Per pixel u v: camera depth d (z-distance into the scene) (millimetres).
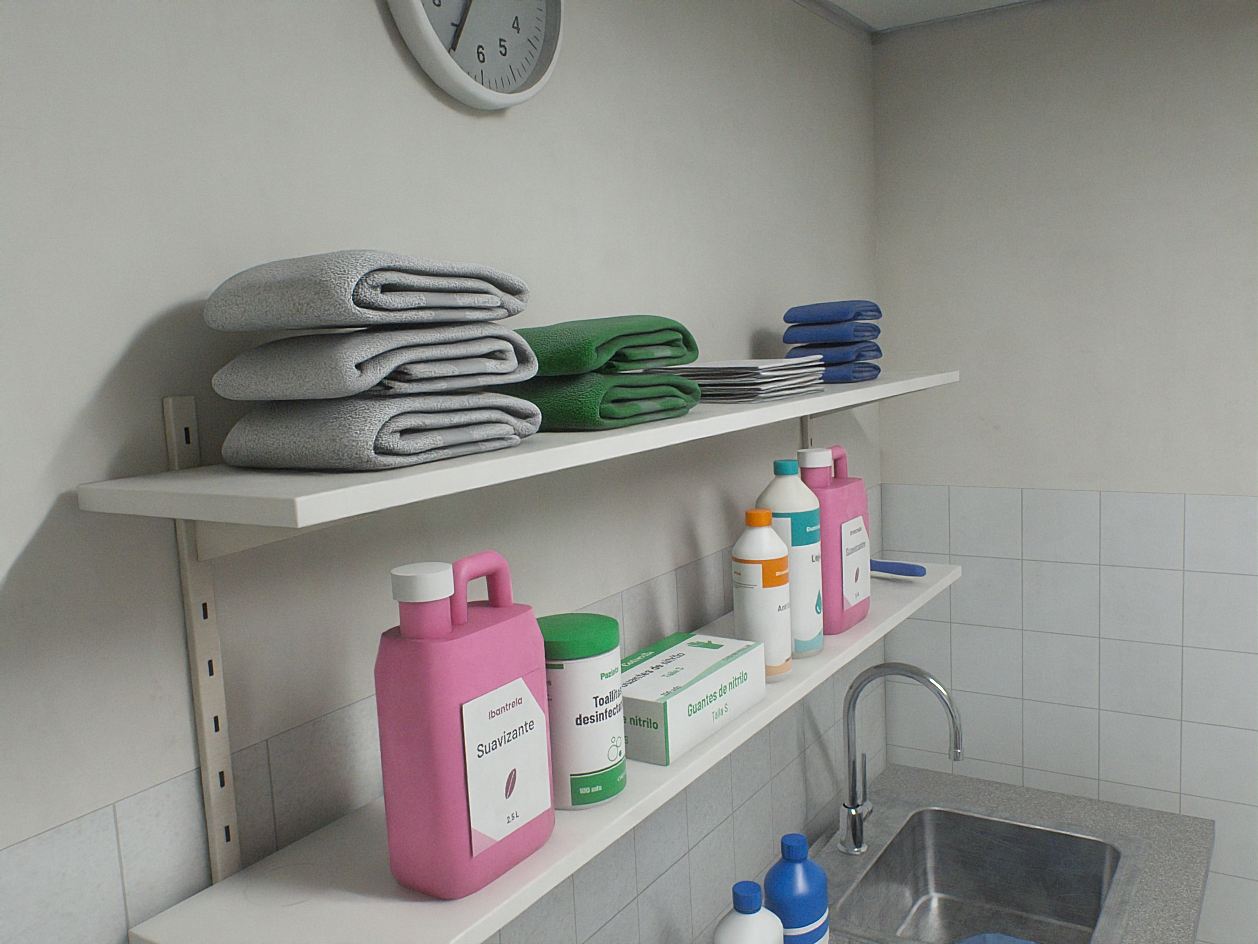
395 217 1109
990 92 2139
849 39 2147
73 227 824
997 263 2175
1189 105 1959
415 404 836
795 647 1464
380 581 1104
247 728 971
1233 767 2065
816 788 2102
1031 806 2076
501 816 908
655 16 1527
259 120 965
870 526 2320
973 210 2187
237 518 716
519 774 927
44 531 811
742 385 1398
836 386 1611
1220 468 2010
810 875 1401
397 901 883
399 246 1115
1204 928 2132
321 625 1040
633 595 1517
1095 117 2045
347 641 1069
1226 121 1932
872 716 2362
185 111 902
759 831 1887
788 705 1339
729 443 1753
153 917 876
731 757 1788
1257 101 1903
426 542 1160
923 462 2311
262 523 703
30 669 805
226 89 935
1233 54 1913
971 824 2053
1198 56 1942
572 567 1390
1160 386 2046
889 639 2406
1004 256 2166
